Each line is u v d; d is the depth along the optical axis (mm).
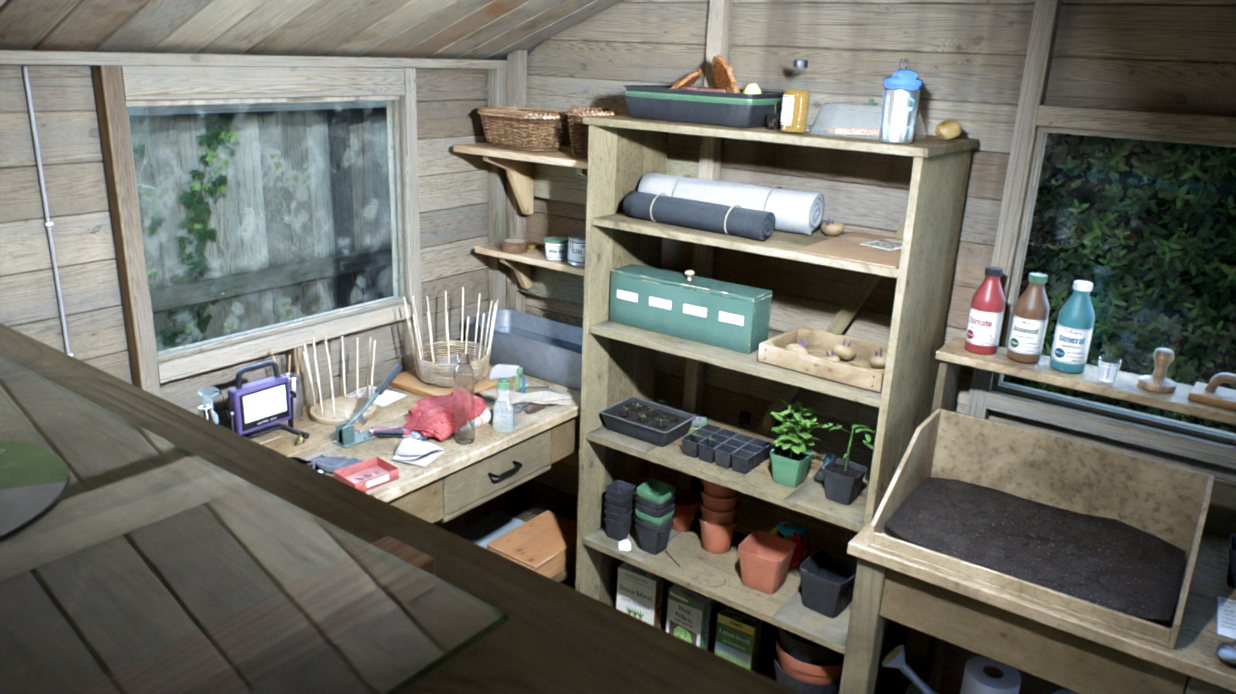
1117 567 1794
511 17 2543
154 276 2997
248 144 3167
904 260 1948
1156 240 2434
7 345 558
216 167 3095
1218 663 1572
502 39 2739
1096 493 1991
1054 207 2561
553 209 3012
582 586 2783
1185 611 1721
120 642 291
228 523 364
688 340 2429
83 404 474
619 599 2871
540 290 3068
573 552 2967
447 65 2732
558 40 2846
